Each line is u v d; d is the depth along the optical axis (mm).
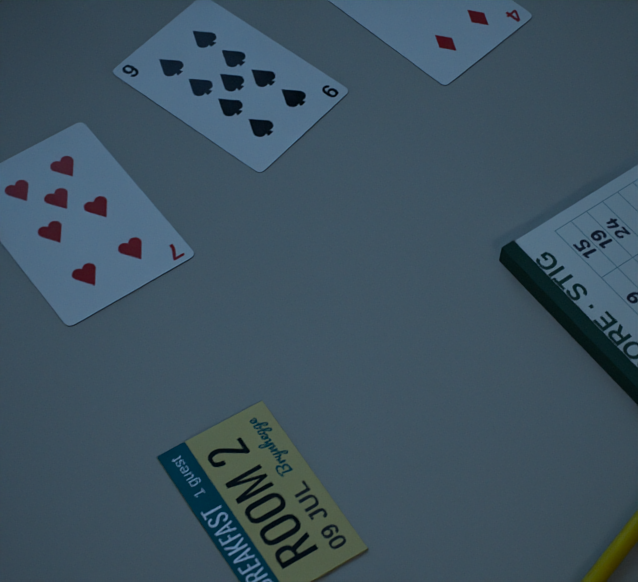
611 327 706
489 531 661
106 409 683
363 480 670
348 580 646
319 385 693
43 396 685
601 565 648
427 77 788
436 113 776
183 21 800
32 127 761
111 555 647
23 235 727
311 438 680
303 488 666
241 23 801
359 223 740
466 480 672
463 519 663
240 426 680
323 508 661
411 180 754
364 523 660
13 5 801
